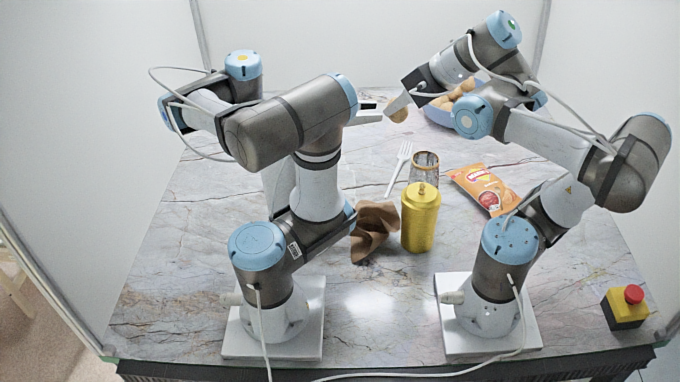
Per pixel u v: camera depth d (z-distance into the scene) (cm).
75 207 71.8
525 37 132.8
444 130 125.7
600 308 78.1
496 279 66.3
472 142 120.8
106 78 81.9
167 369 73.5
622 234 91.5
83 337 70.4
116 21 84.4
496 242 63.9
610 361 69.7
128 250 90.5
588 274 84.6
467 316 74.9
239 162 52.9
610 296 74.8
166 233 99.0
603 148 46.9
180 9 118.6
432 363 72.8
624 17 84.6
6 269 180.4
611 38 91.4
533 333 73.8
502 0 125.2
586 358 70.8
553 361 71.2
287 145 52.8
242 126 49.7
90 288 75.2
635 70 83.0
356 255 90.7
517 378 70.7
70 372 142.4
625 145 47.5
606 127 97.6
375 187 108.2
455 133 124.4
